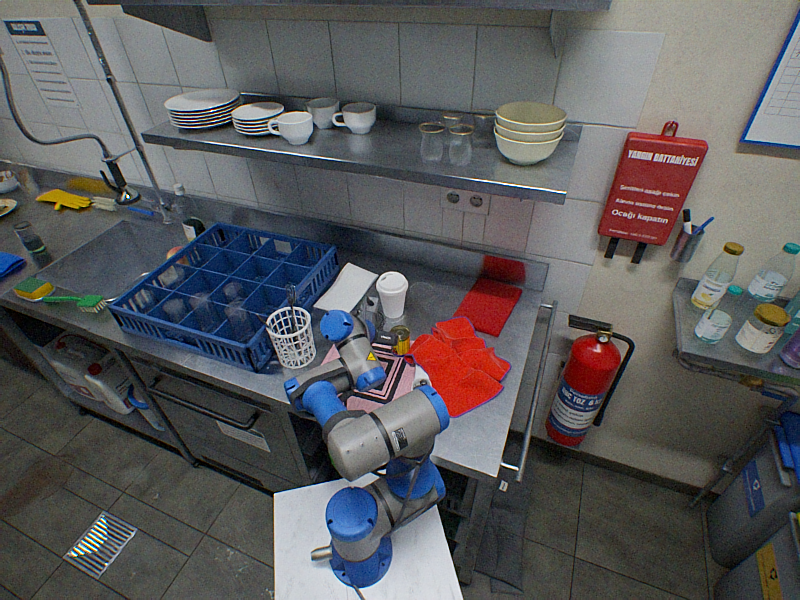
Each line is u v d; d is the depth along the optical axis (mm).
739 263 1107
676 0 841
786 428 1265
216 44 1290
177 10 1157
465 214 1330
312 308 1354
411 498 741
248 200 1657
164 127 1253
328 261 1420
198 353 1213
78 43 1490
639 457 1717
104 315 1364
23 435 2057
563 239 1256
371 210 1459
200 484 1848
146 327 1233
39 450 1993
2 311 1694
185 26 1191
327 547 836
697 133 967
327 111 1146
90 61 1521
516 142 903
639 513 1692
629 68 940
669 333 1316
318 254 1490
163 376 1393
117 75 1513
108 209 1877
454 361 1130
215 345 1163
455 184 950
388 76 1155
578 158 1100
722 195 1025
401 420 610
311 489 979
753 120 896
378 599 812
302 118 1126
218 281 1386
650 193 1044
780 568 1158
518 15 959
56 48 1543
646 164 1008
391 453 603
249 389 1124
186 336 1225
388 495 766
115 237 1806
